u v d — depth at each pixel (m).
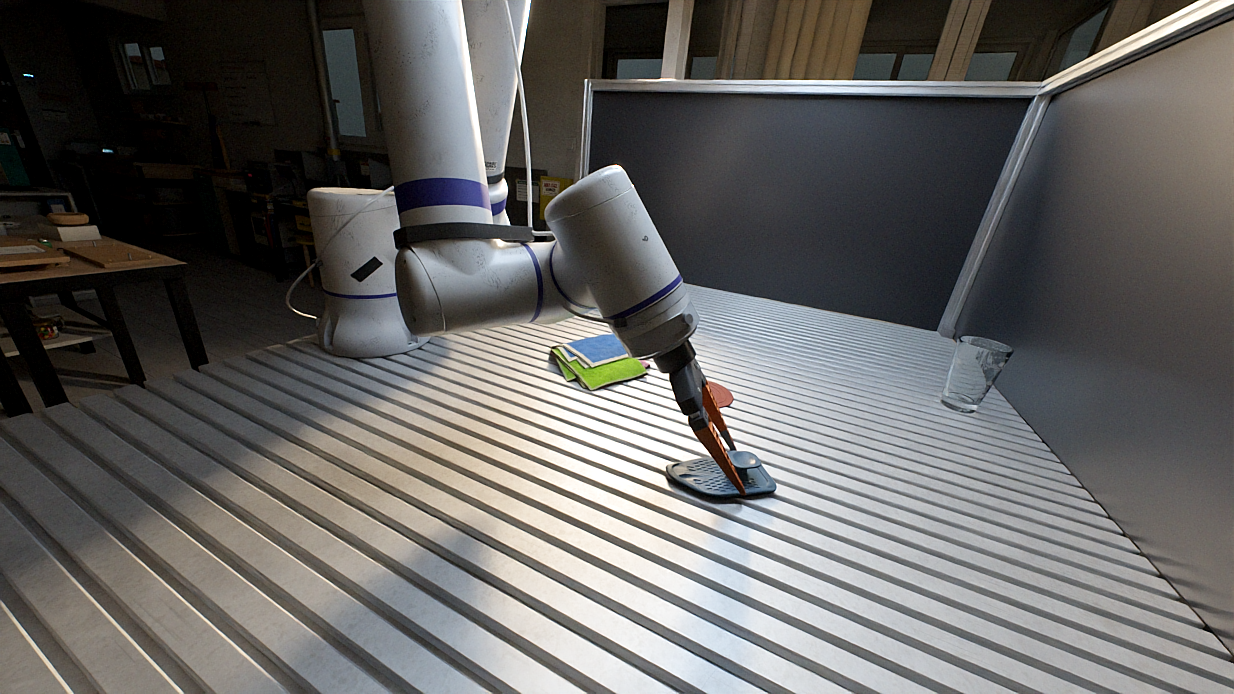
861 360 0.991
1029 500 0.562
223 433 0.558
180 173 5.001
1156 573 0.465
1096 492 0.578
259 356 0.740
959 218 1.173
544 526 0.447
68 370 2.286
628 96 1.453
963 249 1.190
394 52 0.405
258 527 0.428
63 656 0.310
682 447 0.605
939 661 0.353
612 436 0.613
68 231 1.718
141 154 4.855
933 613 0.394
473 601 0.364
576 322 1.057
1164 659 0.376
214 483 0.461
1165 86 0.650
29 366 1.332
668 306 0.437
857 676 0.336
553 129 2.959
